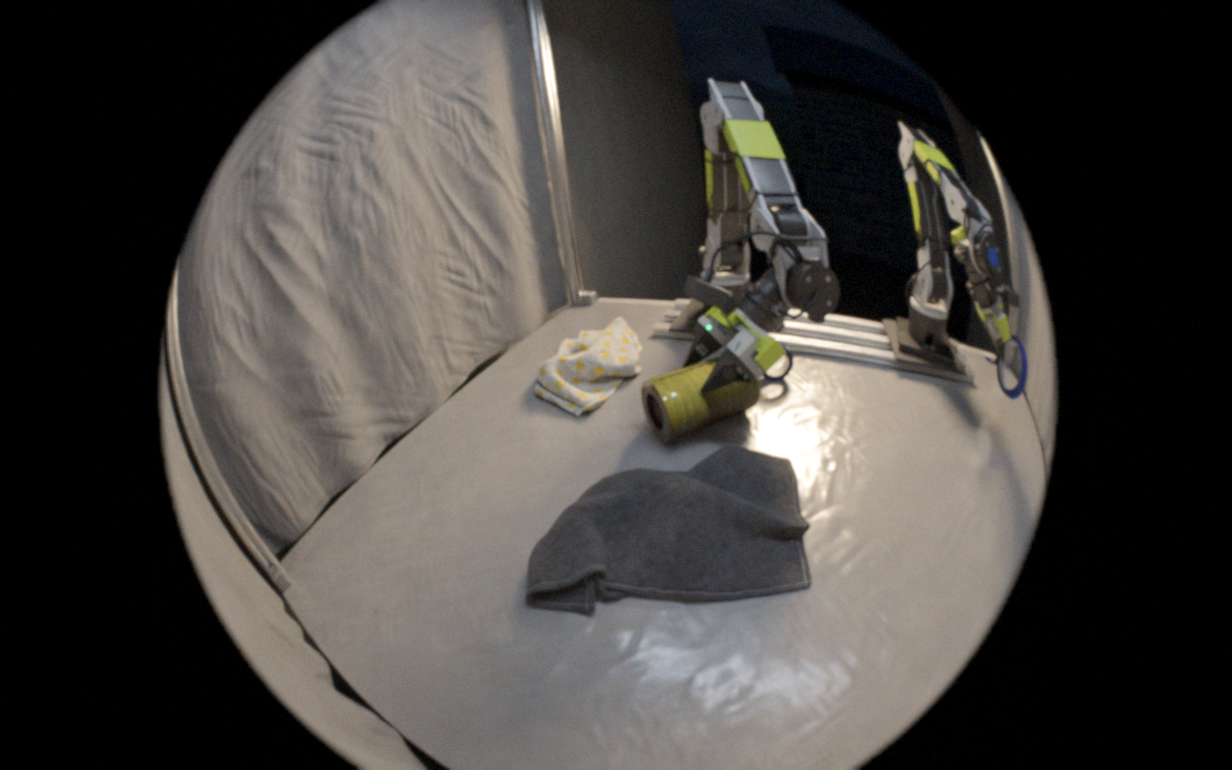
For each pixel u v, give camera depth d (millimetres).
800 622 282
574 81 1086
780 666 249
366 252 499
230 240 257
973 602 186
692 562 345
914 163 451
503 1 515
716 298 467
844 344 690
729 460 435
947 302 508
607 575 361
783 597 311
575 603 339
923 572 269
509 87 679
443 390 693
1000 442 357
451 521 451
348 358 515
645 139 1679
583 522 387
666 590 337
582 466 514
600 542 371
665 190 1983
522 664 288
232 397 311
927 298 564
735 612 311
